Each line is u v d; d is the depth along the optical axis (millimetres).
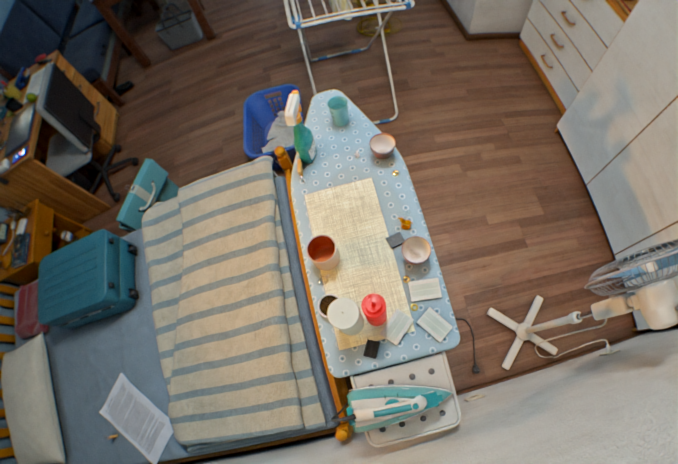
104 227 1847
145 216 1304
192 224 1268
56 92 1088
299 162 901
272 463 1081
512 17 1819
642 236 1460
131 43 1754
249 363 1202
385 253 895
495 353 1744
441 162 1874
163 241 1296
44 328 1300
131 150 1918
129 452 1257
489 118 1918
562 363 1648
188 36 1968
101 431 1265
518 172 1869
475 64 1980
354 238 901
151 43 2071
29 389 1131
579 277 1792
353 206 912
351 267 891
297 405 1191
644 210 1388
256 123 1789
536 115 1926
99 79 1663
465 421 1028
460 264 1799
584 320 1763
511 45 2013
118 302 1213
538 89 1957
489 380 1728
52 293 1120
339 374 862
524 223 1829
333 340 871
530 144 1896
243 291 1233
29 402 1121
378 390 819
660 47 903
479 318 1765
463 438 835
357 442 1141
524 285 1786
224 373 1197
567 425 664
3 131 1162
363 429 795
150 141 1923
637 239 1504
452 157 1878
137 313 1331
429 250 845
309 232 905
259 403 1185
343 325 720
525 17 1821
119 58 2062
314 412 1247
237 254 1250
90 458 1246
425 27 2031
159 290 1268
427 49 1997
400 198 916
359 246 898
